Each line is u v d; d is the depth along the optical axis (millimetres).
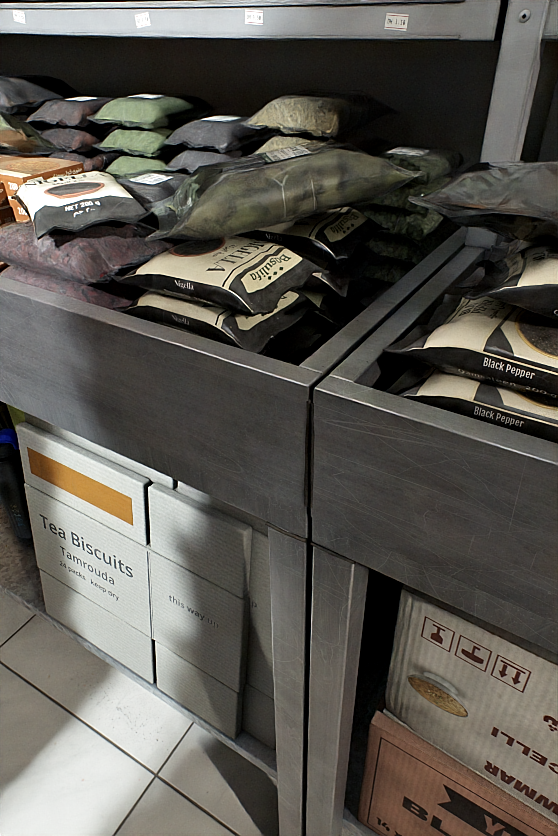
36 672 1183
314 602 513
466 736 582
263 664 808
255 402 424
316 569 487
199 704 905
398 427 364
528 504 342
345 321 627
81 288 561
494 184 385
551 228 373
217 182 499
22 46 1215
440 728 602
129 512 815
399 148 708
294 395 399
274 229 557
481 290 355
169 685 933
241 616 765
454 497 370
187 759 1041
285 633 567
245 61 970
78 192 555
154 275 477
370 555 441
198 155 819
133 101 846
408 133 886
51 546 975
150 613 883
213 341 441
